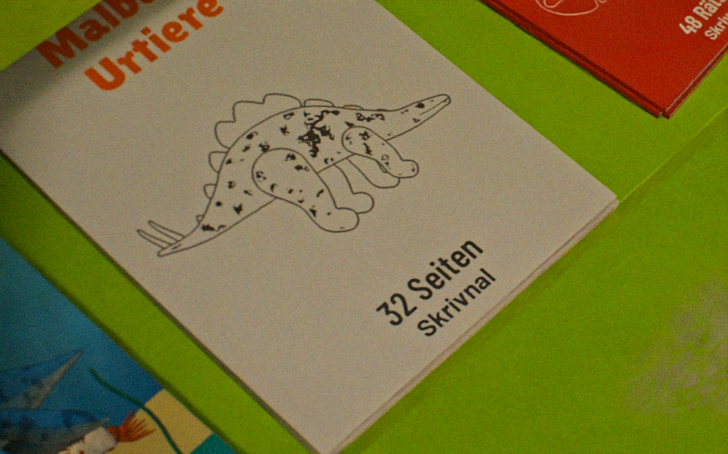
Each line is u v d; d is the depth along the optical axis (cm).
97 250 92.7
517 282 93.0
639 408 108.5
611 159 99.4
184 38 99.5
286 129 96.8
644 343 111.1
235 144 95.9
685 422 108.3
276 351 89.2
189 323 89.6
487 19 104.0
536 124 100.2
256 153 95.7
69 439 83.6
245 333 89.6
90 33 99.0
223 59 98.9
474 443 106.1
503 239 94.3
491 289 92.6
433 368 90.4
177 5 100.7
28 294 87.6
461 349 92.6
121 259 91.2
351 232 93.6
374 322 90.8
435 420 106.7
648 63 101.9
